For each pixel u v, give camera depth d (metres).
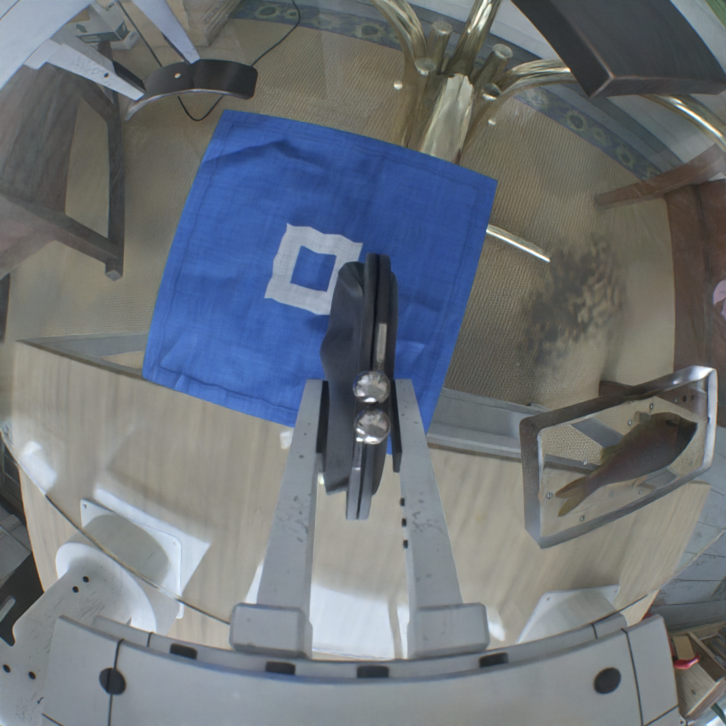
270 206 0.182
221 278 0.186
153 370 0.189
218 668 0.050
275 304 0.188
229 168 0.179
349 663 0.062
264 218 0.183
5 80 0.053
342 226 0.185
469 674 0.050
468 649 0.062
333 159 0.180
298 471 0.102
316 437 0.112
